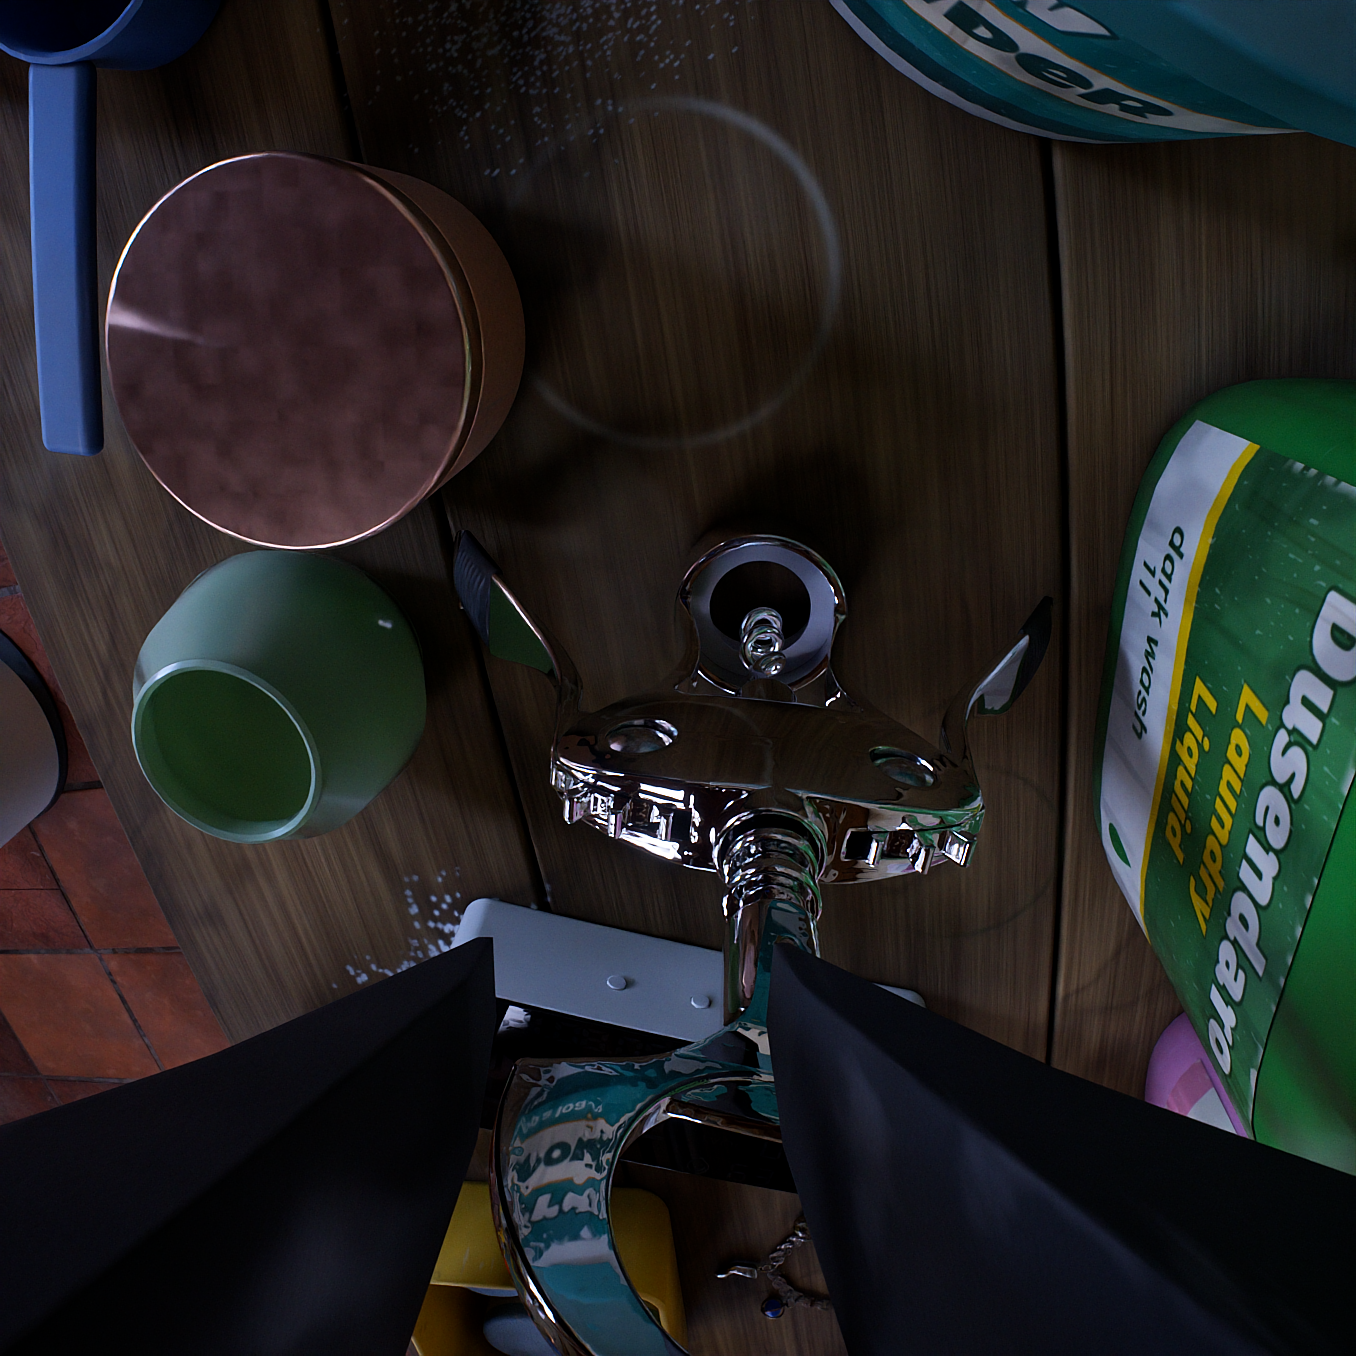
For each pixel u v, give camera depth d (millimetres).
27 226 219
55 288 192
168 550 255
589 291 217
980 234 203
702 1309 386
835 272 210
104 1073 1512
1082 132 165
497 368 188
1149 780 207
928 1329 53
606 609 251
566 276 216
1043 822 266
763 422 226
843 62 190
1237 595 168
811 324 215
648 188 206
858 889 281
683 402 226
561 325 221
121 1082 1520
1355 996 126
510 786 278
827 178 201
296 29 196
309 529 184
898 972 293
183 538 253
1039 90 139
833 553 238
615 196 207
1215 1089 260
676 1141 272
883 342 216
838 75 192
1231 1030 167
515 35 194
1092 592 236
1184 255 199
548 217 210
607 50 194
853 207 203
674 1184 348
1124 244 200
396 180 170
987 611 241
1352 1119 124
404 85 200
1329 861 135
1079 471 223
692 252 211
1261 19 66
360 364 169
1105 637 241
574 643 256
